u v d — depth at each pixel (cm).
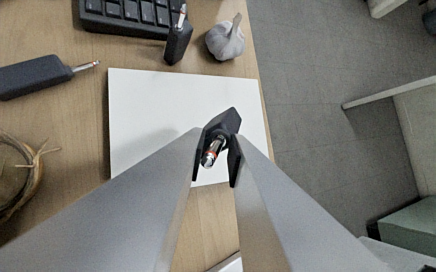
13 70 18.2
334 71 163.2
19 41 20.1
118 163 20.0
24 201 15.2
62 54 21.5
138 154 20.9
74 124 20.7
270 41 138.8
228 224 25.7
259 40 134.7
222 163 24.7
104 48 23.3
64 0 22.5
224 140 10.6
